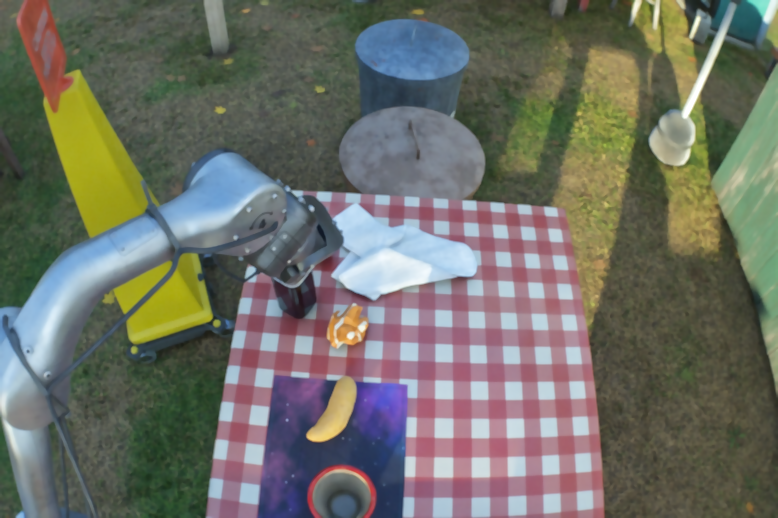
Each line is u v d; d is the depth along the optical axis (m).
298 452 0.690
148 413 1.572
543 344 0.798
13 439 0.314
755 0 2.981
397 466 0.683
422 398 0.744
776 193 1.698
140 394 1.614
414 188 1.346
